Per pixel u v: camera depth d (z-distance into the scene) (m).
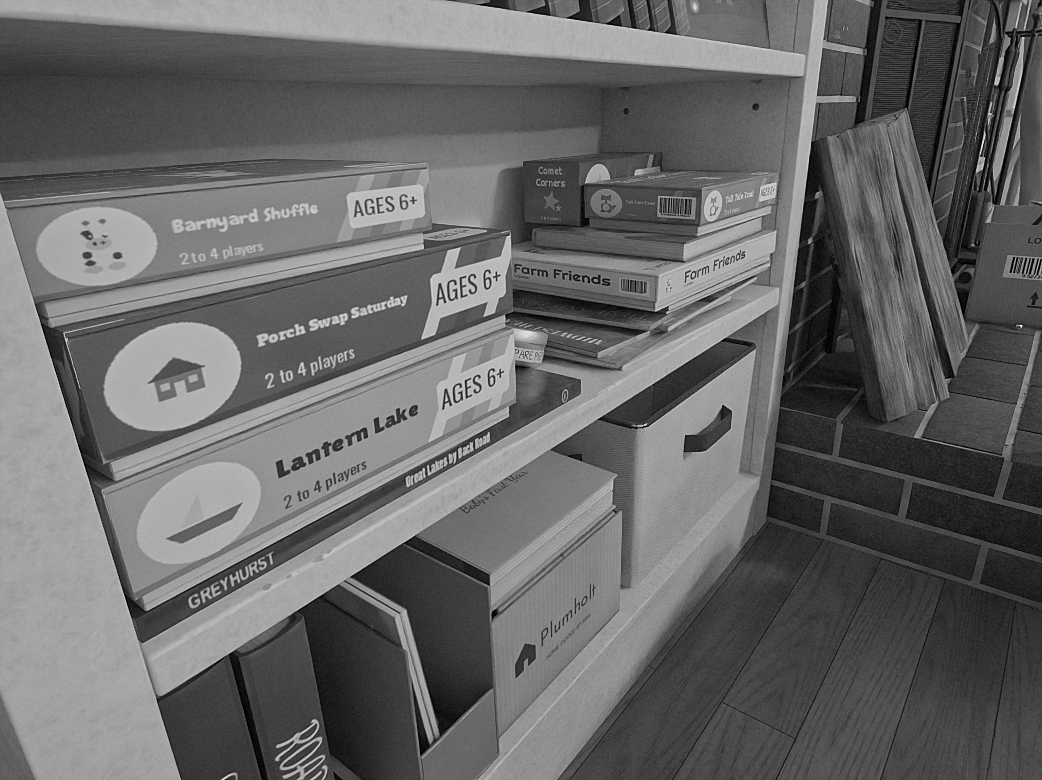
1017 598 0.911
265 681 0.391
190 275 0.303
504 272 0.470
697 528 0.901
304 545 0.382
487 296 0.461
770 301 0.900
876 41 1.055
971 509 0.908
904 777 0.678
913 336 0.940
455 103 0.772
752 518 1.052
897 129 1.035
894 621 0.884
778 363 0.977
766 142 0.875
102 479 0.295
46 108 0.473
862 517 1.004
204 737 0.365
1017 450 0.883
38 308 0.268
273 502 0.356
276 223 0.325
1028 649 0.832
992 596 0.923
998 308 1.381
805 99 0.836
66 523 0.267
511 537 0.591
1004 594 0.920
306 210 0.335
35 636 0.267
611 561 0.712
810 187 0.990
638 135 0.980
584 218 0.824
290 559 0.377
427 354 0.431
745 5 0.788
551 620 0.635
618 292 0.700
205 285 0.309
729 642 0.857
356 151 0.681
